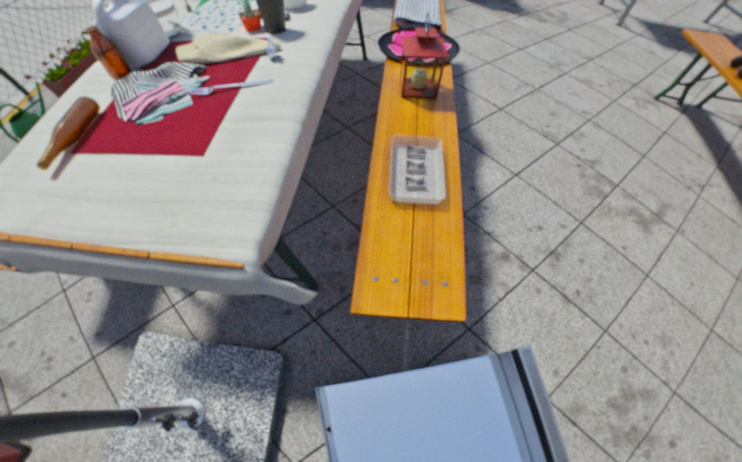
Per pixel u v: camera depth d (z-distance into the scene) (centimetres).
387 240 89.4
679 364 115.0
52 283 128.7
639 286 134.0
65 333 117.9
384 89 122.3
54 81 186.4
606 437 102.5
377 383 89.3
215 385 105.8
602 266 137.8
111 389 108.3
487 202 153.9
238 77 79.1
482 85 200.6
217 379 106.9
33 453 95.1
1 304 122.5
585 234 146.1
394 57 130.6
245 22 88.8
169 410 85.1
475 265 137.5
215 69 81.4
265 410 102.5
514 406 85.9
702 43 164.6
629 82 215.2
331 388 88.4
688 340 120.0
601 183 162.1
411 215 93.6
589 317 126.9
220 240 54.9
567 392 111.5
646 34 263.2
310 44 86.1
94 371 111.2
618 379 113.2
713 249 143.1
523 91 199.3
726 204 158.3
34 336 116.3
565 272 136.3
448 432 82.6
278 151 65.4
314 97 77.3
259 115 71.2
